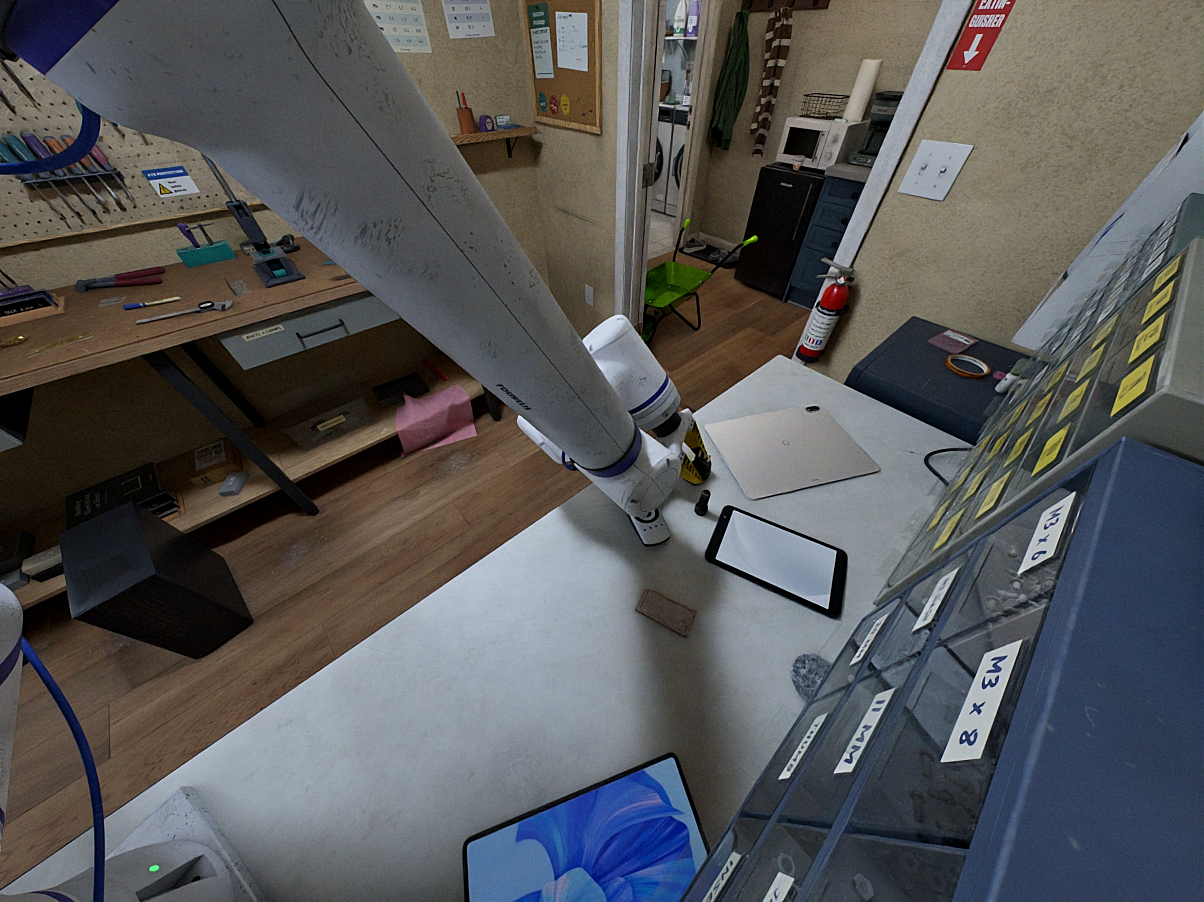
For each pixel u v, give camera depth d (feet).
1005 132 2.854
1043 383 1.386
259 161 0.458
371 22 0.469
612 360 1.814
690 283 8.849
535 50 5.562
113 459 5.267
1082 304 1.996
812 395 2.969
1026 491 0.772
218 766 1.454
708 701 1.603
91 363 3.353
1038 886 0.275
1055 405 1.084
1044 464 0.785
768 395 2.967
